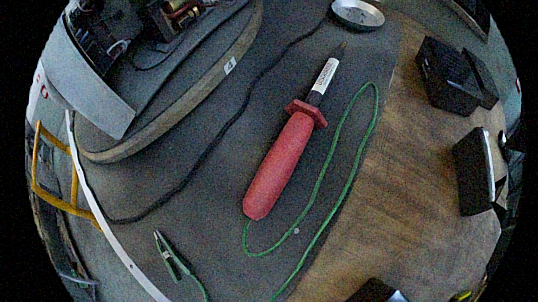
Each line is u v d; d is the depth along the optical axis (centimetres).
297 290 18.5
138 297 89.6
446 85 19.0
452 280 13.6
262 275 19.2
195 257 20.5
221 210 22.4
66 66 7.8
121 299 86.1
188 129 26.9
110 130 18.0
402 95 25.6
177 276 18.8
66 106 15.2
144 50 27.3
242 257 20.2
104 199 24.6
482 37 15.2
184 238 21.5
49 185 99.1
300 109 21.4
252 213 19.0
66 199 129.1
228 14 26.9
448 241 16.9
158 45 25.5
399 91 25.9
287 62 29.2
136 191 24.4
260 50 30.9
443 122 23.2
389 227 19.7
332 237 20.3
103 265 99.0
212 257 20.4
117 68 27.4
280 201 22.1
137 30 23.6
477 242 14.4
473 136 15.5
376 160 22.8
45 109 120.9
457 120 22.9
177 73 25.2
